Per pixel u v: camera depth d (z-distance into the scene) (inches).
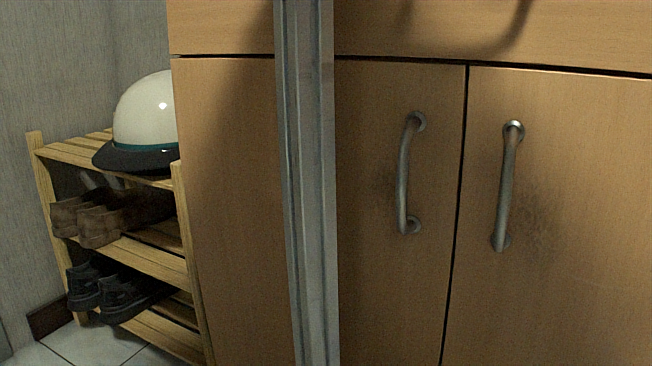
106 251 31.42
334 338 17.44
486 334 16.57
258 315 22.40
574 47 12.46
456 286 16.59
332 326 17.17
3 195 32.66
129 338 37.36
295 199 15.05
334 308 17.00
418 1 14.26
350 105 16.50
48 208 34.71
